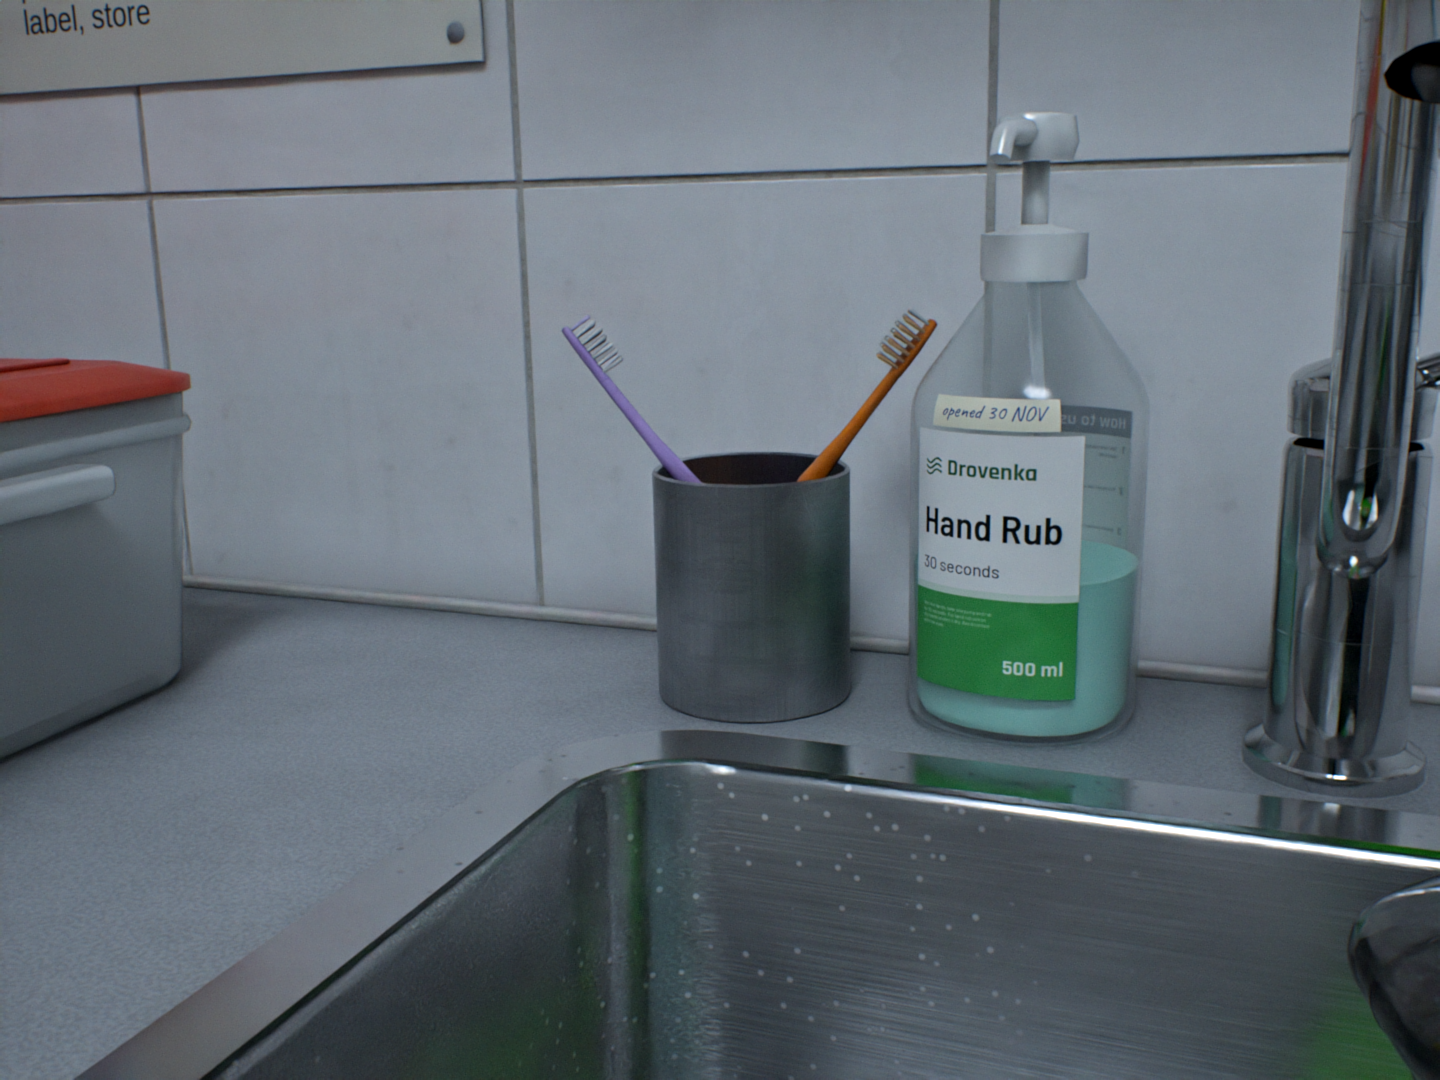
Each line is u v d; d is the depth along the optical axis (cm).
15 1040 31.0
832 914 45.2
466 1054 38.7
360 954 34.1
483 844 39.8
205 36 63.0
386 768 46.1
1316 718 42.7
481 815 41.7
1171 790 42.5
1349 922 39.2
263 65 62.3
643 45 56.0
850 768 44.7
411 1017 36.0
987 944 43.4
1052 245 45.0
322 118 62.1
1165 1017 41.8
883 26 52.5
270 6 61.5
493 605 63.7
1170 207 50.2
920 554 47.5
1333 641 42.0
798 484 47.9
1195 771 44.5
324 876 38.5
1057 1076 43.5
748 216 56.0
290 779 45.4
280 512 67.8
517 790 43.5
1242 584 52.1
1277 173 48.7
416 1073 36.4
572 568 62.5
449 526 64.4
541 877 42.1
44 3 65.9
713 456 54.0
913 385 55.0
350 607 65.9
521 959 41.3
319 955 33.9
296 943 34.5
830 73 53.6
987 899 43.1
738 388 57.7
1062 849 41.9
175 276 67.0
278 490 67.5
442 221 61.1
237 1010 31.6
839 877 44.8
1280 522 43.3
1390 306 36.0
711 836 46.2
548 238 59.4
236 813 42.8
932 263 53.7
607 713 50.9
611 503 61.0
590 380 60.1
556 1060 43.9
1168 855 40.7
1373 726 42.3
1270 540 51.4
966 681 46.8
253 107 63.3
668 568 49.9
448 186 60.8
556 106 58.0
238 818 42.5
